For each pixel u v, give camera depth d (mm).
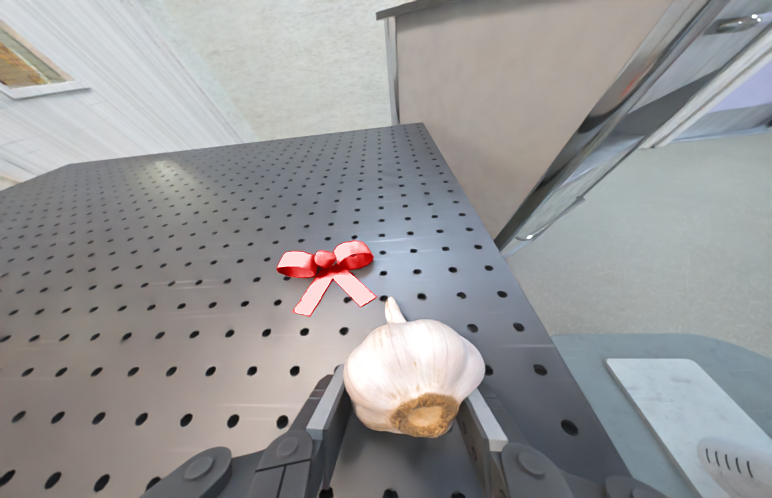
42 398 113
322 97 1141
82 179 380
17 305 167
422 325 77
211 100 985
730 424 309
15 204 328
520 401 90
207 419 98
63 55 547
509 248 612
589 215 1038
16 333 147
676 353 385
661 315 674
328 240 189
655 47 171
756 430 302
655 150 1414
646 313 683
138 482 85
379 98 1150
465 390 67
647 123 431
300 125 1279
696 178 1152
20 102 474
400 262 154
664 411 327
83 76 580
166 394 108
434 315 122
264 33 910
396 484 77
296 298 141
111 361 124
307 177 278
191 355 121
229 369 113
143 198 289
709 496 267
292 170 301
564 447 79
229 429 95
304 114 1221
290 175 289
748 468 250
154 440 95
